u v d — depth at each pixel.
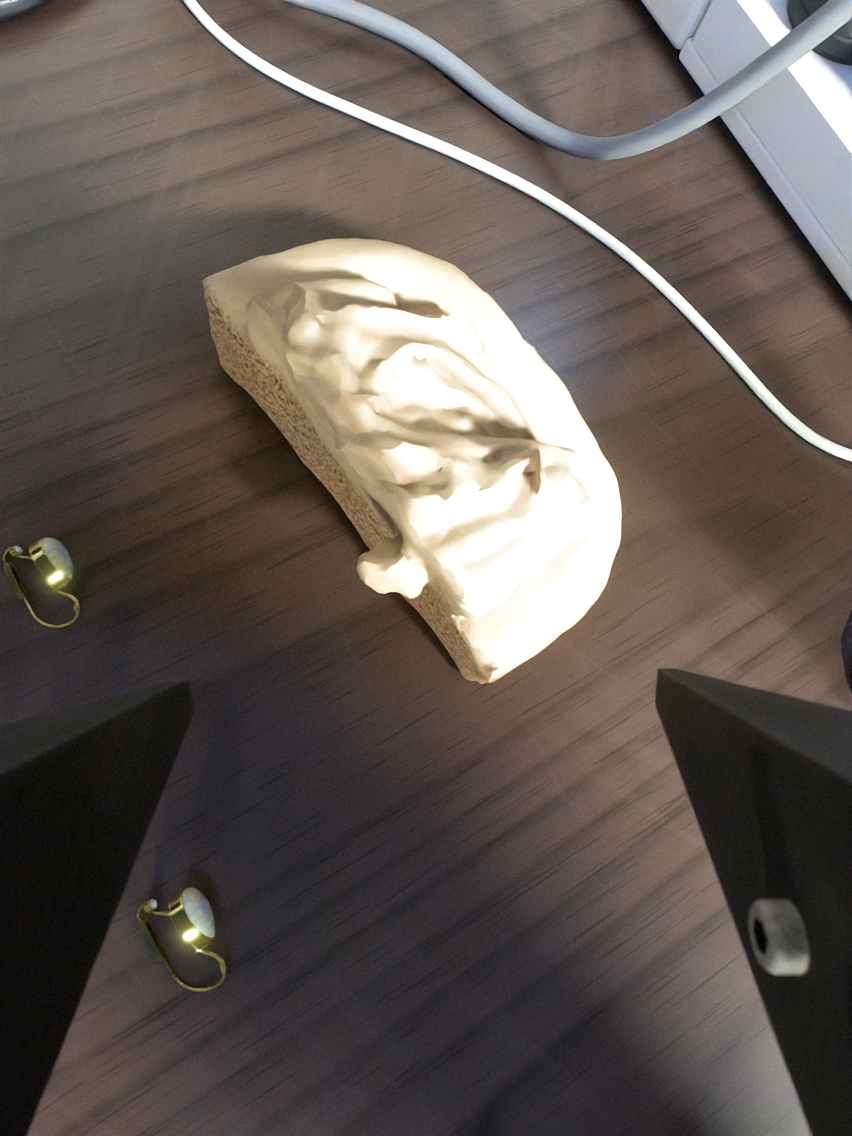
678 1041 0.178
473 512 0.152
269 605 0.195
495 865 0.184
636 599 0.209
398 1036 0.171
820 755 0.062
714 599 0.212
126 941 0.169
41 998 0.068
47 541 0.183
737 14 0.238
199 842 0.177
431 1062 0.170
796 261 0.251
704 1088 0.176
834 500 0.226
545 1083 0.172
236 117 0.237
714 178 0.256
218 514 0.200
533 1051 0.173
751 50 0.239
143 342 0.211
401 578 0.158
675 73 0.268
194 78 0.239
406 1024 0.171
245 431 0.207
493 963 0.177
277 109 0.240
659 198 0.251
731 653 0.208
